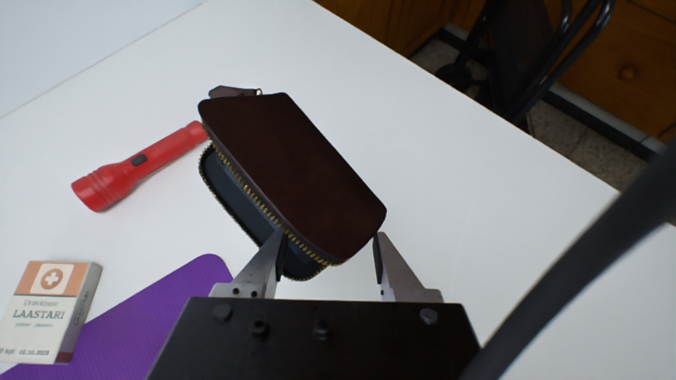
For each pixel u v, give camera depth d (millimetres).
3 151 463
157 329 367
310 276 217
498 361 63
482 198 461
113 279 392
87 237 413
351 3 930
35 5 440
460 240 432
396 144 496
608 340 385
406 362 103
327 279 403
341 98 531
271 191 164
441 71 1466
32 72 483
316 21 611
